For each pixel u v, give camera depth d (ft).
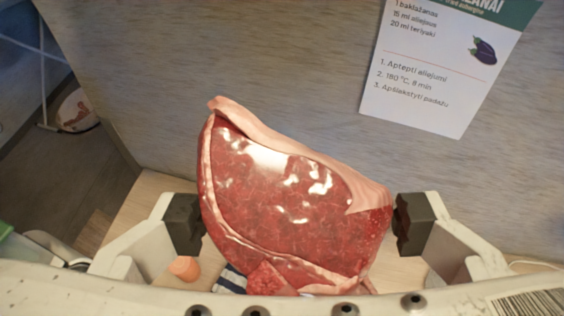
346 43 0.758
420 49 0.691
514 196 0.987
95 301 0.186
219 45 0.884
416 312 0.174
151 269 0.304
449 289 0.190
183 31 0.873
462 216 1.201
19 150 5.718
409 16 0.632
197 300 0.197
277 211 0.307
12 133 5.683
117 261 0.252
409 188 1.162
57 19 0.948
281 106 1.021
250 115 0.333
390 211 0.341
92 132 5.913
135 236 0.284
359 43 0.745
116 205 4.833
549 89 0.620
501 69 0.640
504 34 0.564
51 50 6.218
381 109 0.891
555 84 0.605
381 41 0.714
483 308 0.167
